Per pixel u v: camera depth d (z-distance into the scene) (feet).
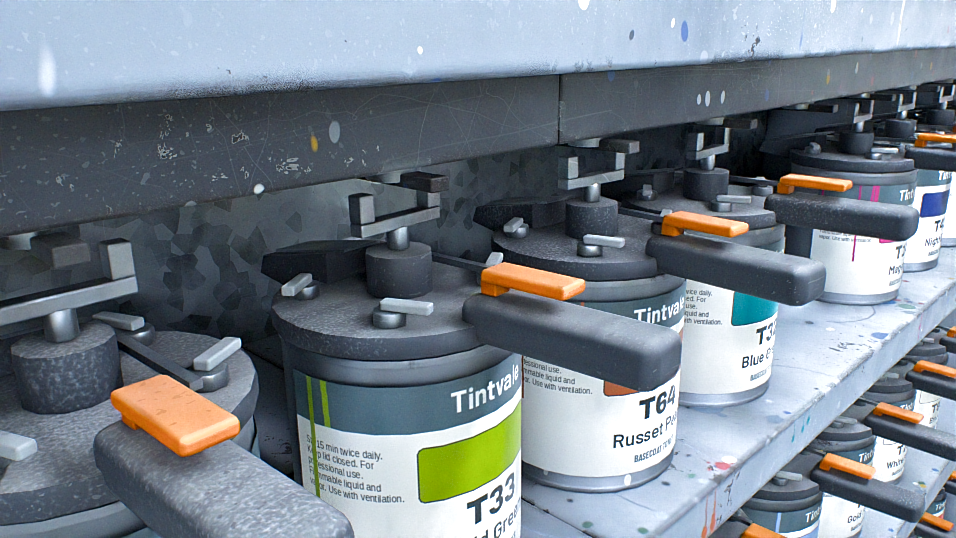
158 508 0.576
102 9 0.501
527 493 1.375
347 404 0.980
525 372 1.358
